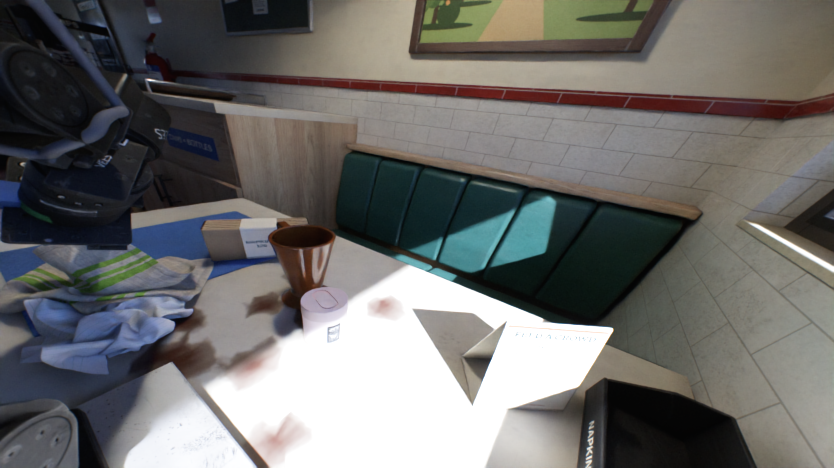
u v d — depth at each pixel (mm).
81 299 314
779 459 226
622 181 732
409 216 1017
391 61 923
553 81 715
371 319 391
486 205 852
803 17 485
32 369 270
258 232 466
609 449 258
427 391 296
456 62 818
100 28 1742
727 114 577
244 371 294
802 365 252
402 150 1061
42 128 143
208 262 471
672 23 566
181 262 419
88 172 187
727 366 324
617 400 299
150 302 342
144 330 304
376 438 247
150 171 222
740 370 306
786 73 520
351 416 263
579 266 764
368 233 1174
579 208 724
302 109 1250
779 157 482
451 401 289
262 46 1206
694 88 590
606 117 690
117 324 298
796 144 460
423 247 1038
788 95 530
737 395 291
